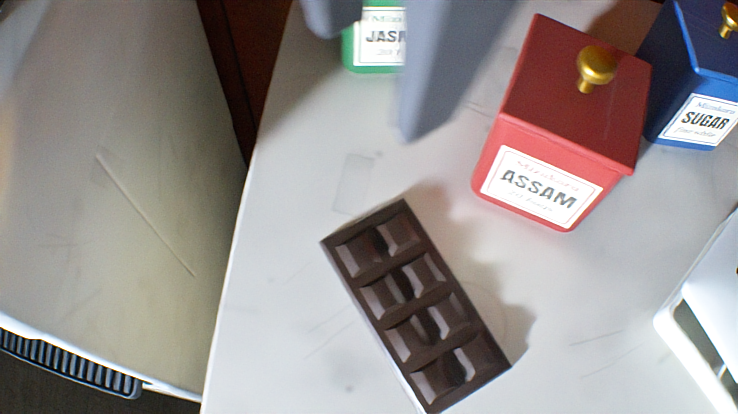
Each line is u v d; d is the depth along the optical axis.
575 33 0.319
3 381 1.063
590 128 0.291
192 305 0.608
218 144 0.643
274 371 0.338
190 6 0.488
